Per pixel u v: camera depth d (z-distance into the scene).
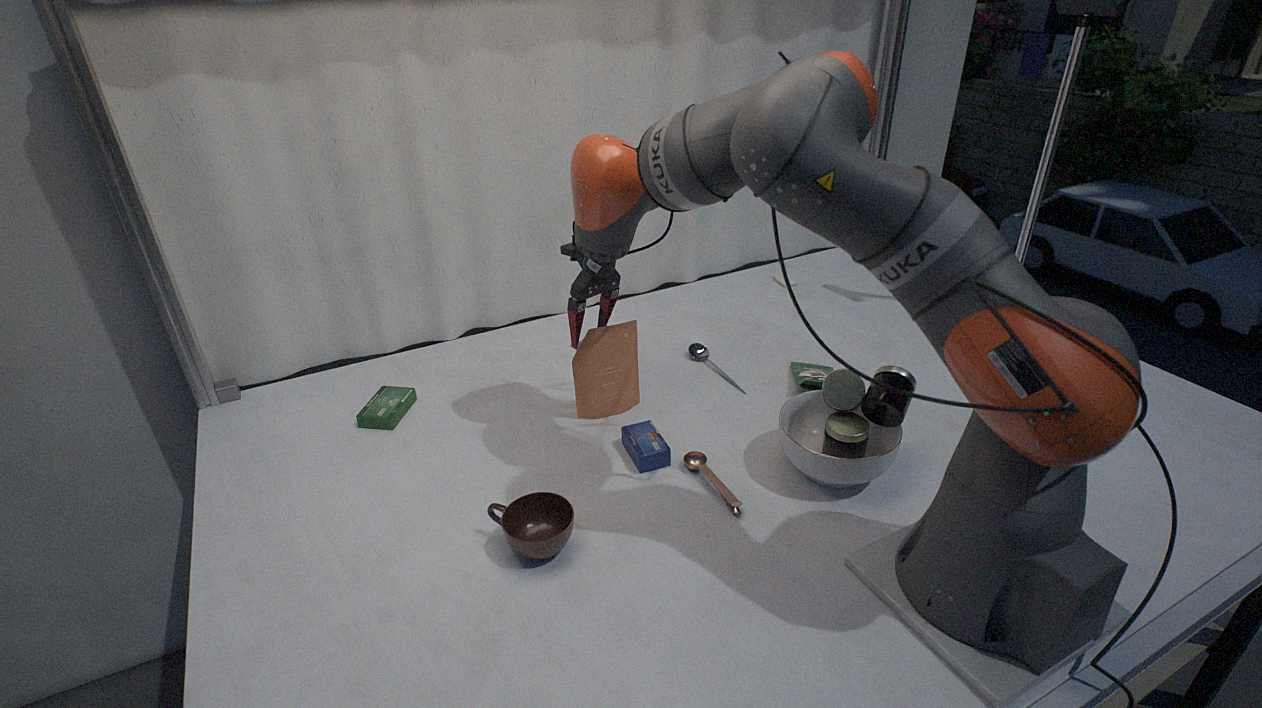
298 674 0.902
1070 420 0.706
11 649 1.595
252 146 1.337
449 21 1.405
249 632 0.960
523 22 1.471
